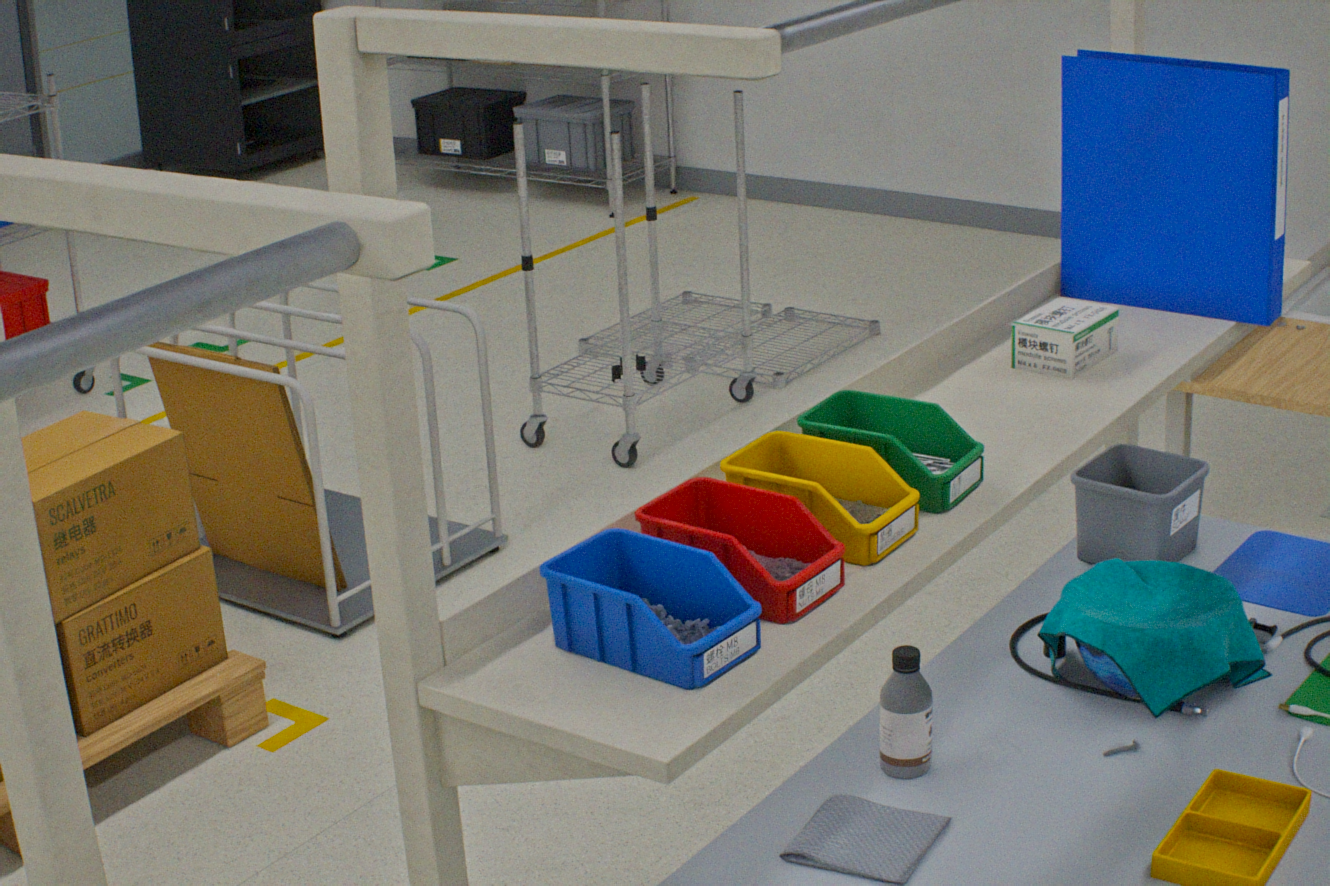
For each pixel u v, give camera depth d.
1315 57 6.436
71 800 1.231
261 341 4.572
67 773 1.225
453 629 1.681
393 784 3.851
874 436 1.921
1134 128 2.423
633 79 8.155
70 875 1.239
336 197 0.912
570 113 7.867
